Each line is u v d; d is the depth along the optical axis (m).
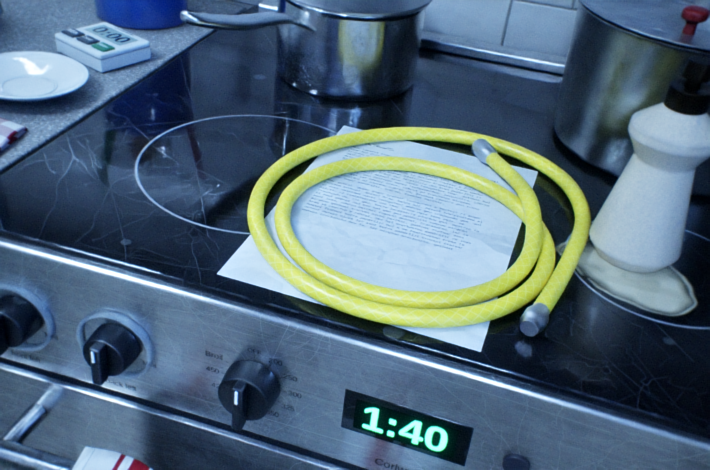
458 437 0.596
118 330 0.641
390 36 0.876
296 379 0.617
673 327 0.618
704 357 0.592
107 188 0.705
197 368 0.646
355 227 0.691
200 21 0.735
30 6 1.061
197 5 1.137
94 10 1.076
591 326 0.609
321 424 0.635
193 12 0.735
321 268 0.613
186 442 0.689
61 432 0.735
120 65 0.929
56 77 0.873
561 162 0.831
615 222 0.659
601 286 0.654
